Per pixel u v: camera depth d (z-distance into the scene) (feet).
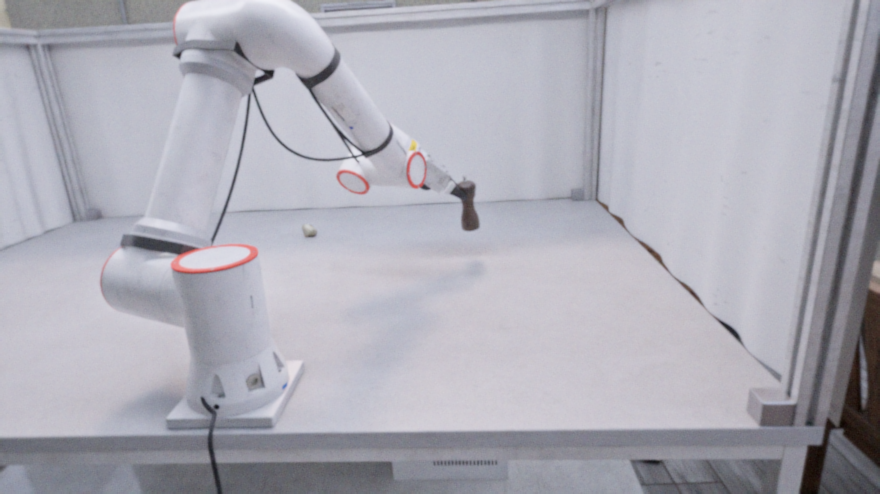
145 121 6.407
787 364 2.323
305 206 6.624
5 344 3.491
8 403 2.825
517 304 3.629
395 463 4.970
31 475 5.393
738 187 2.993
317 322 3.537
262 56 2.776
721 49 3.170
